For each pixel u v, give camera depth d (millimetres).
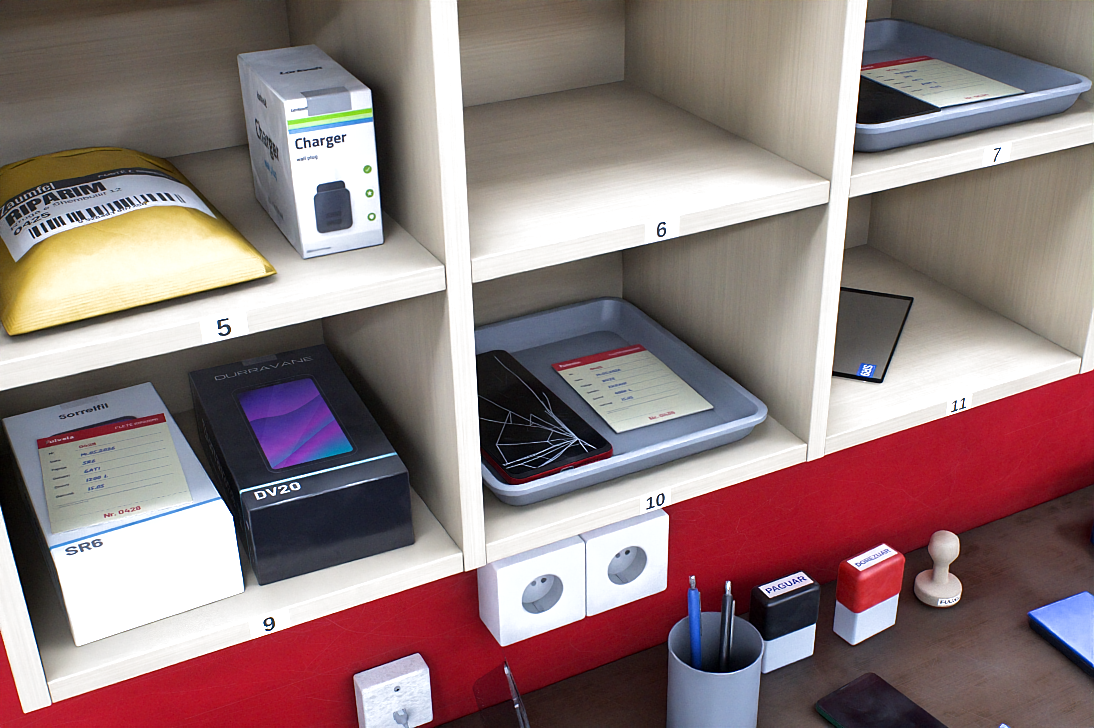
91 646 695
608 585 1130
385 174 728
